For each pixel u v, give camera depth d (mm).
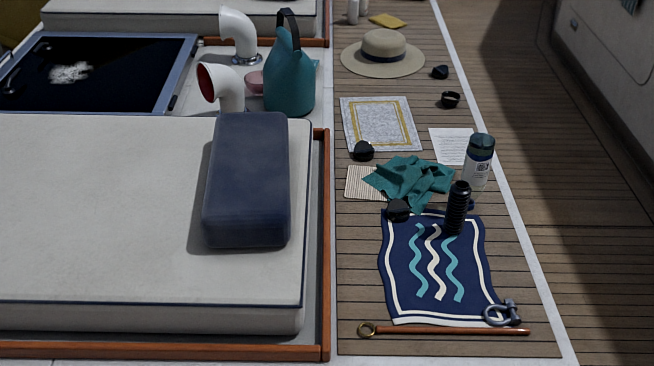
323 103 2060
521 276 1412
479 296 1358
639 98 2772
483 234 1525
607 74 3087
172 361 1217
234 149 1438
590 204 2562
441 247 1486
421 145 1850
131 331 1244
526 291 1374
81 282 1221
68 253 1288
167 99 1949
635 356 1942
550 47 3827
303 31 2435
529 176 2720
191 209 1410
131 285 1217
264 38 2391
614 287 2183
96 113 1873
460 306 1335
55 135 1656
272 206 1269
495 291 1373
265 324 1220
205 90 1901
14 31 3557
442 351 1239
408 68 2249
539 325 1296
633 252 2331
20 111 1878
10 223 1363
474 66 3602
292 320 1212
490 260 1453
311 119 1965
